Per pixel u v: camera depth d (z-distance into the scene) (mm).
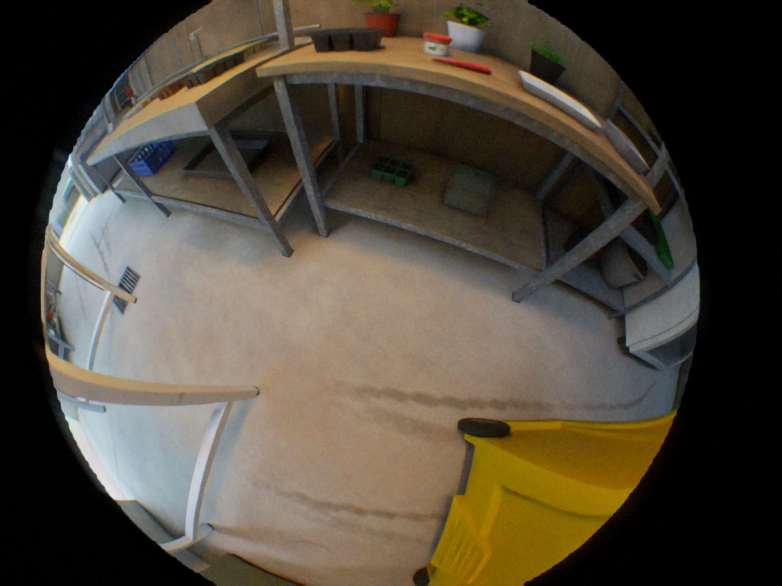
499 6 235
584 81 342
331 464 726
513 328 921
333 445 756
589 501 121
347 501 666
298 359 881
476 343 900
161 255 1087
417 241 1088
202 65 489
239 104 422
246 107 472
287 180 965
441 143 998
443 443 753
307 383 845
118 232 1209
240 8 347
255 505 632
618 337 872
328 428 781
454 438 759
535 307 957
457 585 232
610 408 722
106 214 1348
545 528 178
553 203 977
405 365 872
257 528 580
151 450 659
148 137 418
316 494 674
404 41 448
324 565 514
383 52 355
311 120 1099
